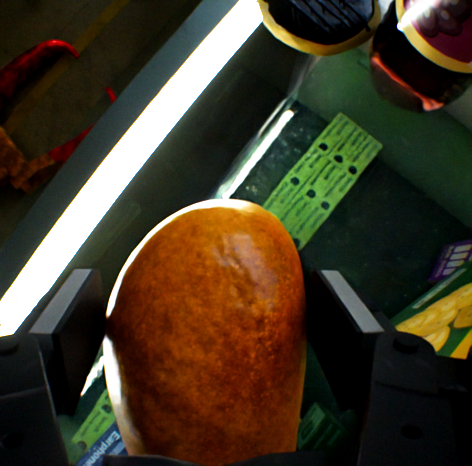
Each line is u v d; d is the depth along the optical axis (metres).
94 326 0.106
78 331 0.091
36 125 1.182
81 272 0.107
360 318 0.088
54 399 0.078
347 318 0.088
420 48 0.174
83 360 0.095
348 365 0.086
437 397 0.054
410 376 0.067
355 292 0.110
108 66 1.200
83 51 1.208
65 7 1.228
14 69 1.128
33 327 0.079
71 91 1.193
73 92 1.192
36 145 1.174
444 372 0.075
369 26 0.235
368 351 0.083
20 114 1.185
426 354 0.073
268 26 0.243
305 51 0.243
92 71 1.199
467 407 0.070
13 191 1.159
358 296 0.108
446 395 0.071
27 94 1.194
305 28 0.232
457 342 0.144
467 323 0.153
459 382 0.072
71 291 0.096
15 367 0.065
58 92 1.193
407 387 0.064
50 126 1.181
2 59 1.210
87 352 0.098
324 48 0.237
